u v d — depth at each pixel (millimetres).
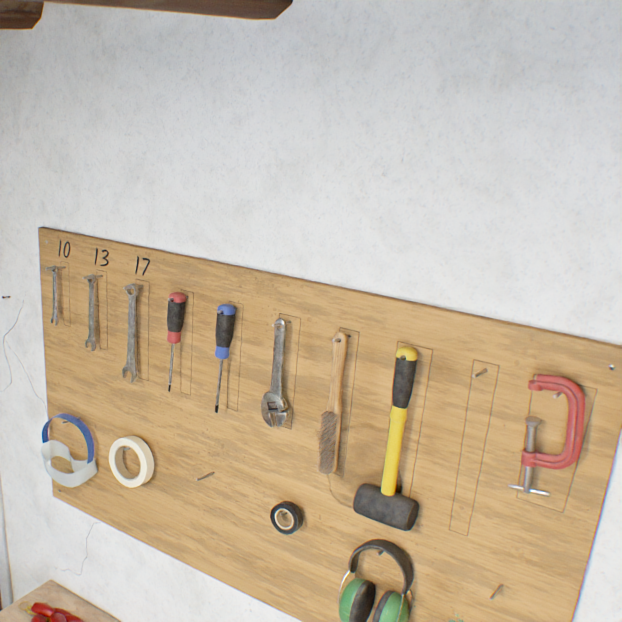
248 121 1325
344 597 1341
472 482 1209
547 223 1055
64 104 1599
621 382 1027
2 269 1880
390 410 1273
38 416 1939
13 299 1882
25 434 1996
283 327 1325
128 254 1566
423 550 1299
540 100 1019
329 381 1335
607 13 938
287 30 1232
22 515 2110
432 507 1267
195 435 1576
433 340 1192
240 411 1482
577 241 1035
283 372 1393
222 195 1401
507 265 1106
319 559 1451
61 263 1706
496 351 1132
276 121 1290
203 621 1739
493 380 1146
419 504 1282
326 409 1308
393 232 1208
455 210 1135
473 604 1262
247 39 1284
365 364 1281
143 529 1761
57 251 1704
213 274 1439
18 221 1793
